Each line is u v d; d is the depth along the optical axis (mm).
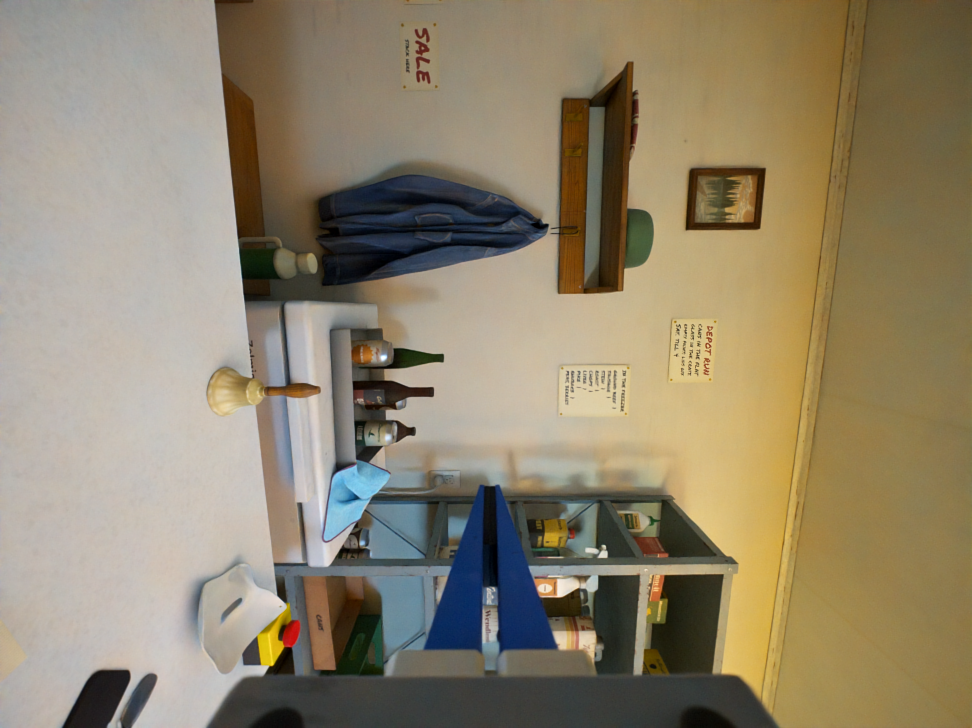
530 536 1275
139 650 442
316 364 770
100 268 402
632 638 1065
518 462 1385
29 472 337
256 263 966
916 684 1000
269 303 749
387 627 1496
